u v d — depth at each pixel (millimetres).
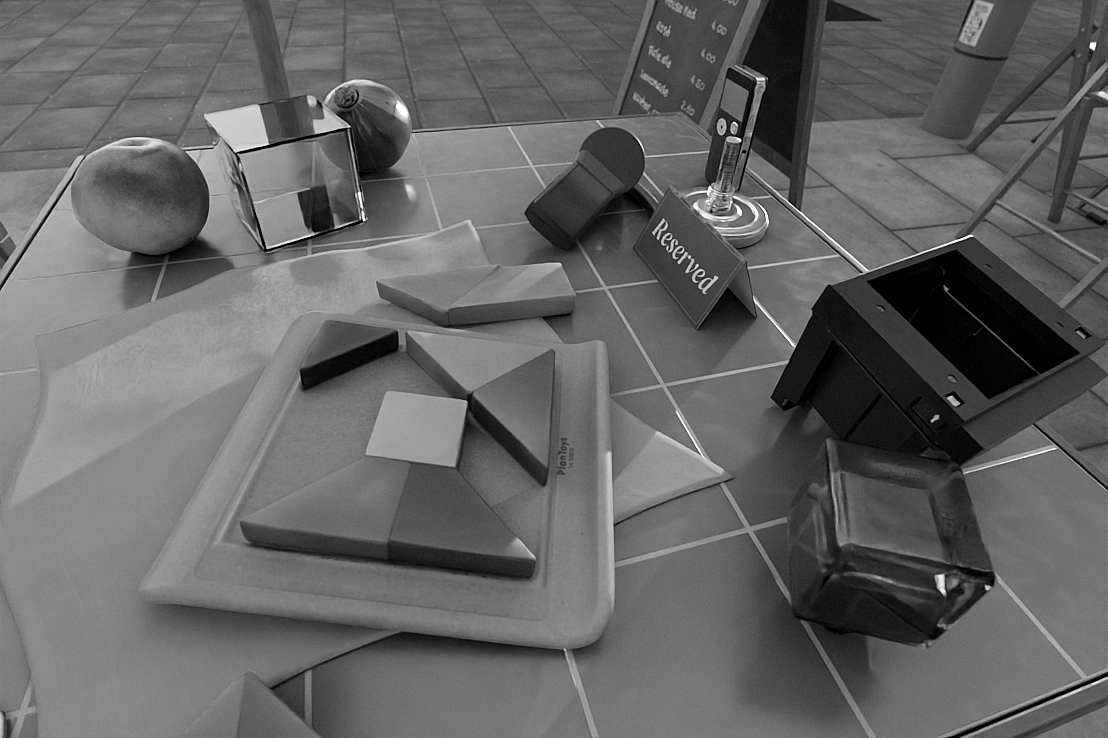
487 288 386
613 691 226
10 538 257
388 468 261
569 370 343
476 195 514
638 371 359
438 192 515
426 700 221
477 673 229
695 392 348
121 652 226
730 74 495
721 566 267
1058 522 291
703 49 1610
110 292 393
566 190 450
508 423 289
